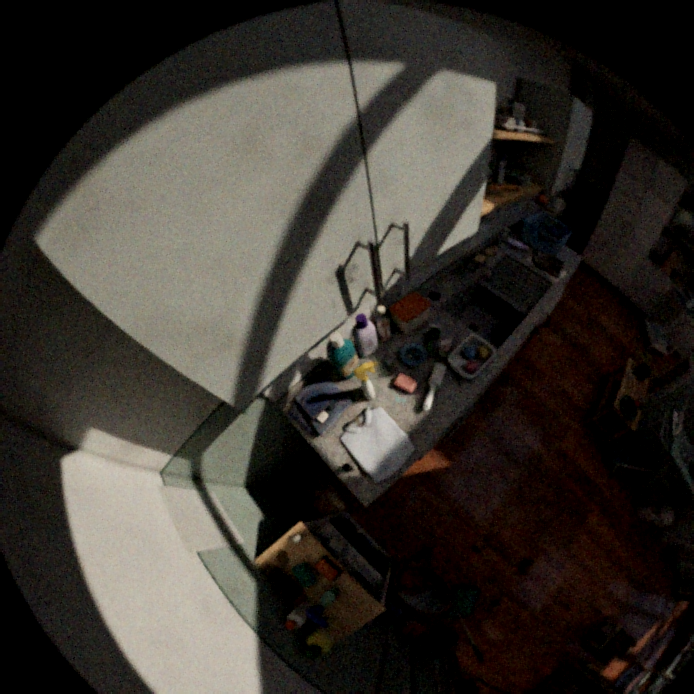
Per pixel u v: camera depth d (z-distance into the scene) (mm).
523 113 475
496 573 1450
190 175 143
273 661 434
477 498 1687
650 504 1265
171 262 207
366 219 382
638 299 2018
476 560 1513
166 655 195
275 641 528
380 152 275
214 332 333
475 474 1754
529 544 1496
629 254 1728
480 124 296
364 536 1630
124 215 114
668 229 1076
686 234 825
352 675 570
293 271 367
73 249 80
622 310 2195
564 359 2020
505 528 1574
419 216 459
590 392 1870
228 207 212
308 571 811
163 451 703
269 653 458
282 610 711
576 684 649
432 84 171
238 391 460
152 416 590
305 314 459
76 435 350
